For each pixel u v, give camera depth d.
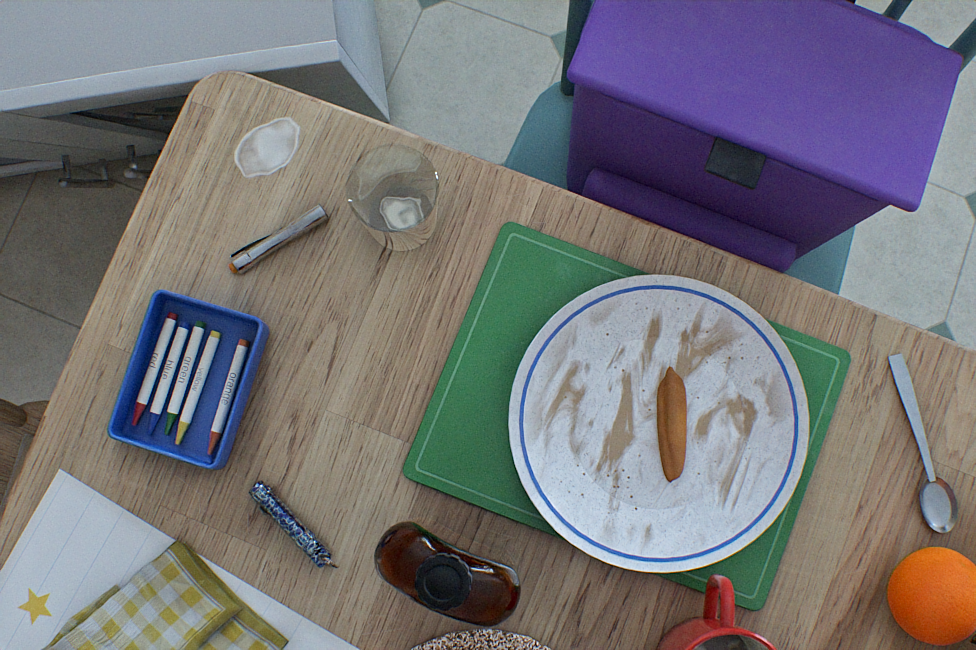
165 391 0.828
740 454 0.816
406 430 0.834
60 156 1.432
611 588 0.814
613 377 0.826
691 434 0.819
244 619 0.807
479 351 0.837
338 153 0.868
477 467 0.823
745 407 0.821
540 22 1.678
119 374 0.841
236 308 0.849
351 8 1.112
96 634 0.747
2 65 0.889
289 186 0.864
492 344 0.837
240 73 0.880
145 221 0.860
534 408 0.814
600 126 0.871
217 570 0.817
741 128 0.780
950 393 0.836
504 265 0.847
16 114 0.928
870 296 1.609
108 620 0.759
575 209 0.860
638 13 0.794
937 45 0.792
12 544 0.820
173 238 0.858
